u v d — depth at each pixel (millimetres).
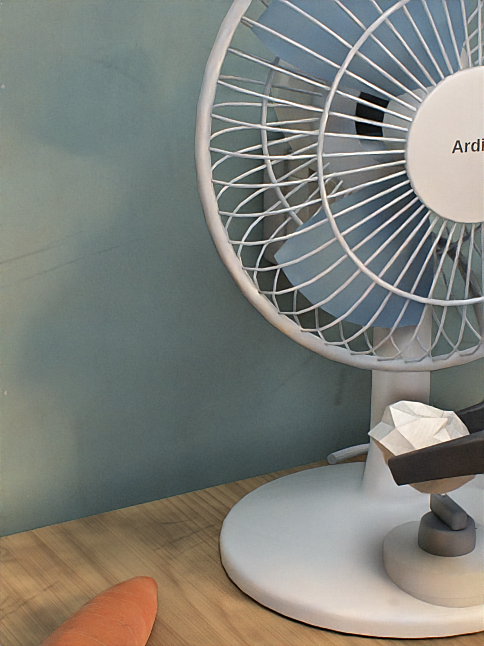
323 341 842
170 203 994
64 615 878
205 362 1041
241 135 1006
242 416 1068
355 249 790
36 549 954
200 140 782
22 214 946
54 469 1006
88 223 969
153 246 997
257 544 917
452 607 852
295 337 833
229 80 990
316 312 863
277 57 828
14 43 913
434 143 780
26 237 951
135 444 1032
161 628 864
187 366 1035
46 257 962
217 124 995
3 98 919
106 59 945
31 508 1006
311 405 1095
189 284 1018
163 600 894
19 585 911
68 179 954
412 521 906
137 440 1031
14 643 849
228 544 926
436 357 870
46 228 956
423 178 784
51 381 987
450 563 857
